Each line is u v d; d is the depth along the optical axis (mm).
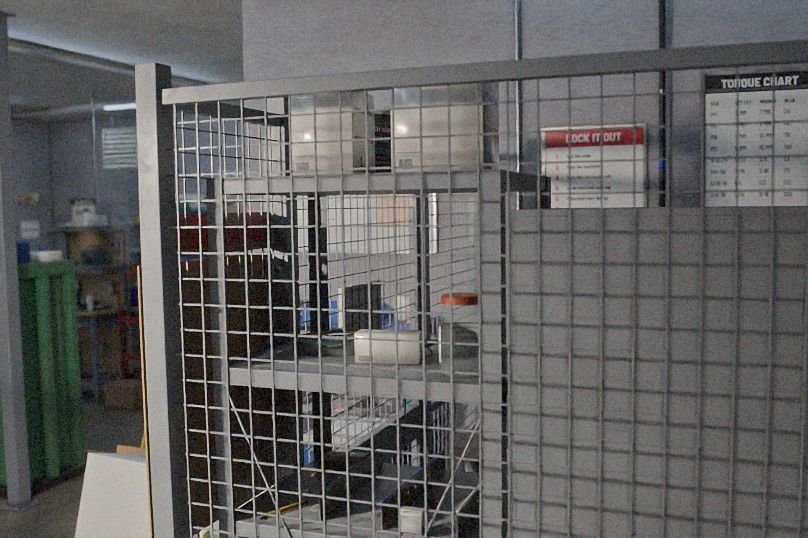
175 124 1531
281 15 3966
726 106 3265
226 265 1858
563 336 1364
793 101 3172
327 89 1398
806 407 1234
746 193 3263
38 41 5584
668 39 3330
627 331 1325
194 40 5706
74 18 4949
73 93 8108
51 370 5302
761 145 3229
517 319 1390
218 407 1549
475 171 1401
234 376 1612
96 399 7606
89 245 8077
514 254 1383
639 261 1309
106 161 9317
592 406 1355
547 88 3527
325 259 2024
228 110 1762
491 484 1430
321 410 1464
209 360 1799
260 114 1887
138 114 1534
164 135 1541
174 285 1578
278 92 1433
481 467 1364
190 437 1735
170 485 1575
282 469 2053
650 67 1204
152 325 1560
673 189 3370
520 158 3575
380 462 1957
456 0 3642
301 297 4046
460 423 3486
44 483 5246
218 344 1615
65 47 5820
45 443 5323
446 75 1319
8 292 4828
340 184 1416
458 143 1550
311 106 1611
